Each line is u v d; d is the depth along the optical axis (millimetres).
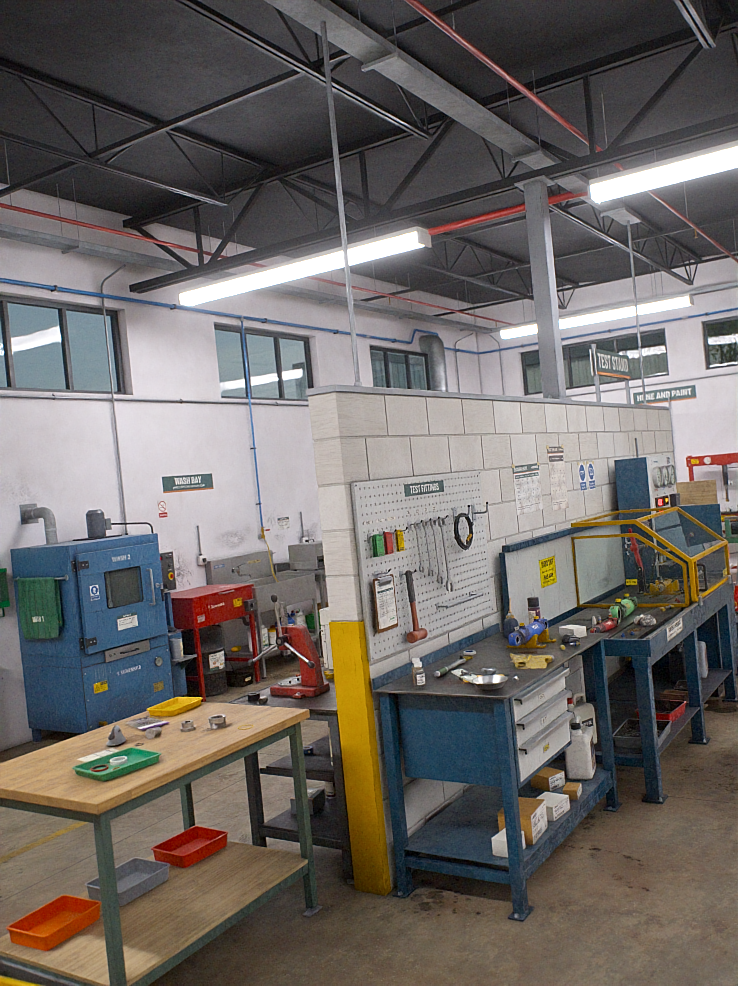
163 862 3770
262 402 9919
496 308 14431
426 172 7903
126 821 5142
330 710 4029
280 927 3725
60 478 7588
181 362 8901
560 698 4004
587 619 5449
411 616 4234
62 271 7760
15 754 6809
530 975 3198
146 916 3425
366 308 11119
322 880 4129
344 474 3888
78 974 3047
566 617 5761
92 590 6794
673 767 5160
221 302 9466
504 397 5357
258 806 4342
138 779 3089
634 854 4086
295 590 9170
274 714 3801
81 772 3176
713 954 3219
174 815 5164
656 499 6716
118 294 8275
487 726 3706
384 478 4163
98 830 2927
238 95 5163
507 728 3605
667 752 5427
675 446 13086
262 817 4361
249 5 4922
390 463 4216
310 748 4476
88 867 4538
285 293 9817
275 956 3497
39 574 6892
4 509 7117
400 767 3930
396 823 3911
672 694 5653
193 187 7739
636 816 4512
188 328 9019
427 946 3462
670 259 12578
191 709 4035
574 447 6326
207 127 6552
